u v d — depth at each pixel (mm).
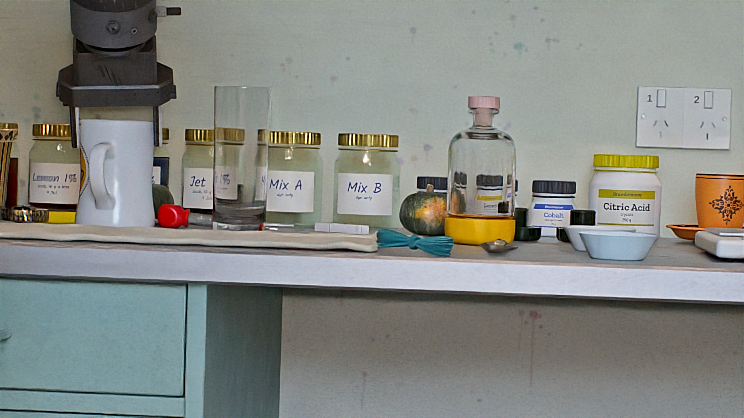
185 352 1600
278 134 2018
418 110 2138
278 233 1768
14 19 2173
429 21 2133
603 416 2124
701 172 2113
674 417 2117
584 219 1902
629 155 1992
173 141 2163
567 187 2022
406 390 2141
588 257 1638
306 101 2148
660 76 2113
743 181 1963
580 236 1627
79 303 1596
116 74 1756
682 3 2108
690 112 2103
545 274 1542
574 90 2122
